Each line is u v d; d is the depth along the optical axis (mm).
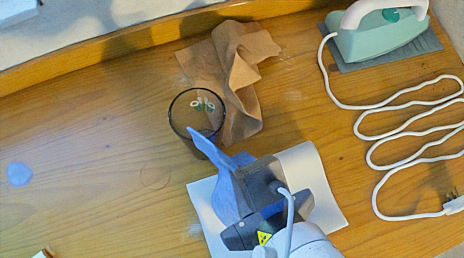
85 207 622
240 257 562
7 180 638
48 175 643
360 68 727
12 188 632
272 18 776
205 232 608
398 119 688
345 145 668
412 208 622
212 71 719
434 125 684
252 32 742
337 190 636
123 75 722
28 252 587
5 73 649
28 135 674
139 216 618
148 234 607
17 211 615
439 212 591
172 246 600
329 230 584
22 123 684
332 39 751
